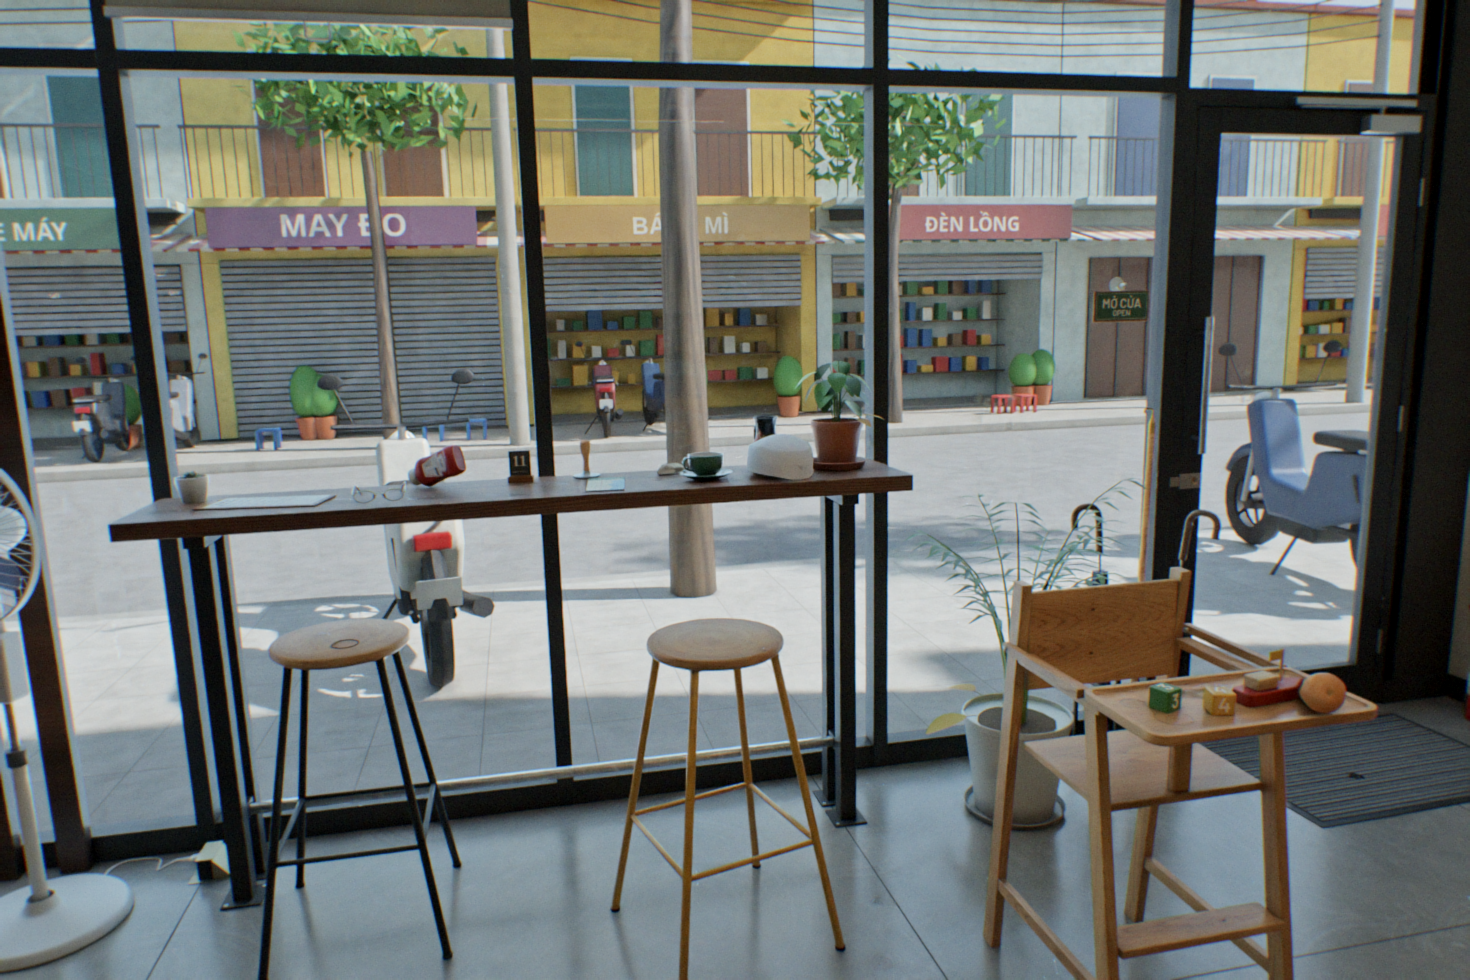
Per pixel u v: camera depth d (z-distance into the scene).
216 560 2.547
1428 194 3.343
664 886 2.606
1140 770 1.996
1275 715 1.703
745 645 2.225
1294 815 2.877
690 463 2.670
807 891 2.565
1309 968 2.206
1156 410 3.287
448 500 2.469
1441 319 3.439
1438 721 3.495
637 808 3.033
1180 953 2.272
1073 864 2.655
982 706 3.029
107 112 2.490
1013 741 2.163
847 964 2.269
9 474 2.541
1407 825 2.801
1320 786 3.033
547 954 2.335
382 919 2.491
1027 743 2.138
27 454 2.555
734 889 2.584
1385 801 2.930
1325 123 3.217
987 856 2.708
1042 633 2.100
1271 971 1.940
